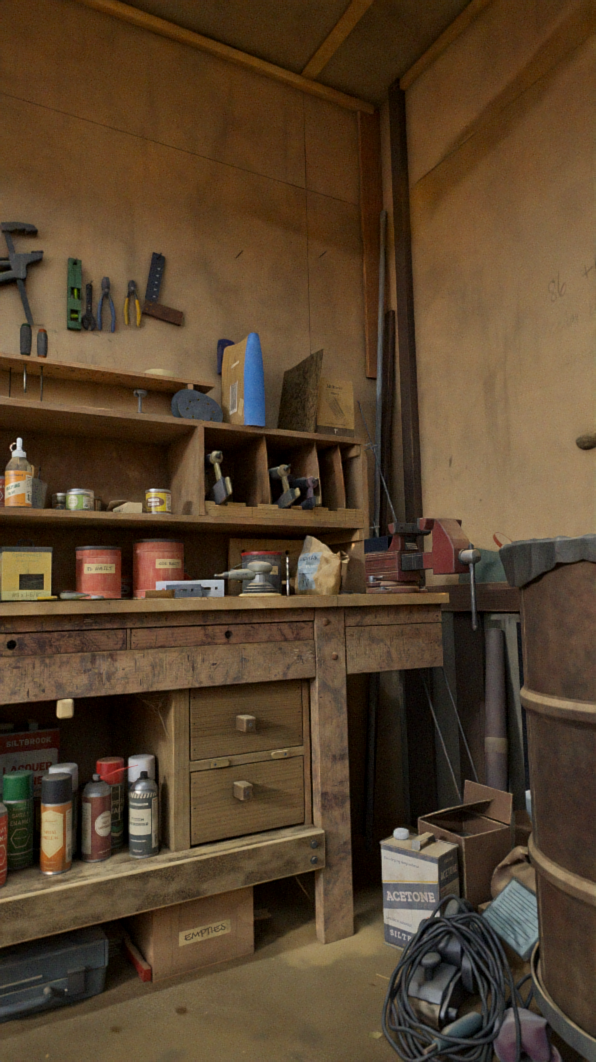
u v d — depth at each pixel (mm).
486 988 1403
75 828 1581
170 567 1988
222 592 1909
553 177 2055
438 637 1958
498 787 1973
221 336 2409
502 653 2124
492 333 2255
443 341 2466
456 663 2329
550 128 2071
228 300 2438
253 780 1678
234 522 2040
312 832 1673
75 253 2184
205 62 2492
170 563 1989
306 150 2675
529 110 2145
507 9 2241
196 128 2446
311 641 1753
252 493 2214
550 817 1240
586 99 1960
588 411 1922
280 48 2545
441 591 2378
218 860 1546
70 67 2239
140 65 2363
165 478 2242
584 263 1949
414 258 2627
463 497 2351
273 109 2618
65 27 2245
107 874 1441
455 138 2443
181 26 2438
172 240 2355
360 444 2302
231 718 1667
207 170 2450
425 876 1614
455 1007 1378
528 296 2126
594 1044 1109
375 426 2702
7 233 2069
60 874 1459
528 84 2152
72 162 2210
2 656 1401
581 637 1175
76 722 2039
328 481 2334
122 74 2327
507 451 2182
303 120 2683
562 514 1989
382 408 2682
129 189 2297
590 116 1946
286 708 1742
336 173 2736
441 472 2454
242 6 2362
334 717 1760
